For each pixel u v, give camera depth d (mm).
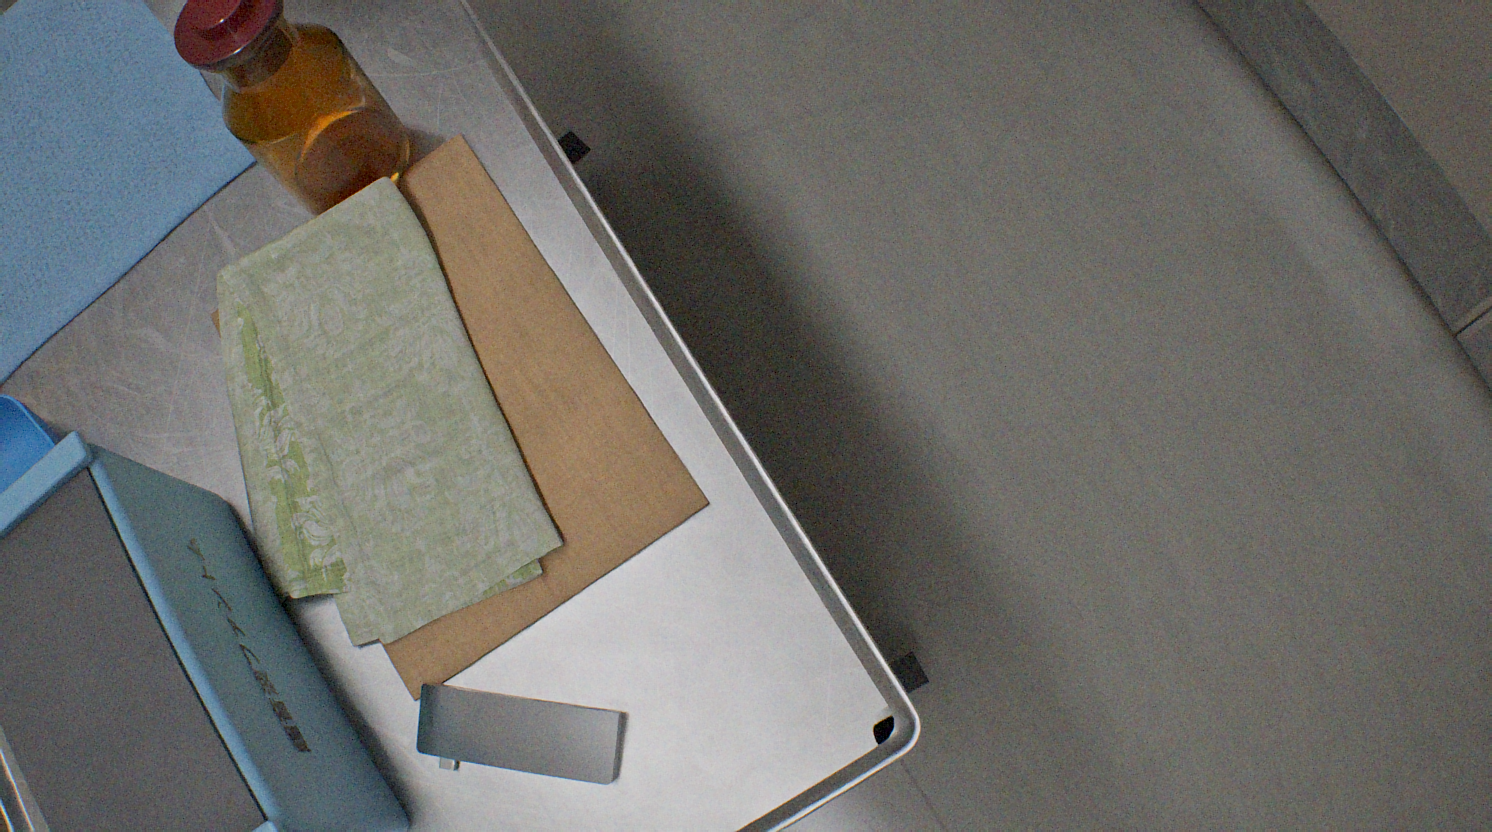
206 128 649
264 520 580
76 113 672
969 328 1452
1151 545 1355
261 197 637
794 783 522
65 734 434
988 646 1351
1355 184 1403
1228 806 1261
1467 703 1242
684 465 567
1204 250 1437
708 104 1576
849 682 531
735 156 1550
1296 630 1302
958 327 1454
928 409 1433
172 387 615
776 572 548
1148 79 1507
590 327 591
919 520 1400
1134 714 1307
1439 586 1286
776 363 1472
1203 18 1521
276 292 603
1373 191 1371
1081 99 1511
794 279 1496
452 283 603
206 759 424
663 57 1604
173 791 423
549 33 1638
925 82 1545
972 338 1448
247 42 481
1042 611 1353
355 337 593
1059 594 1355
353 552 566
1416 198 1287
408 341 587
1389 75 1208
